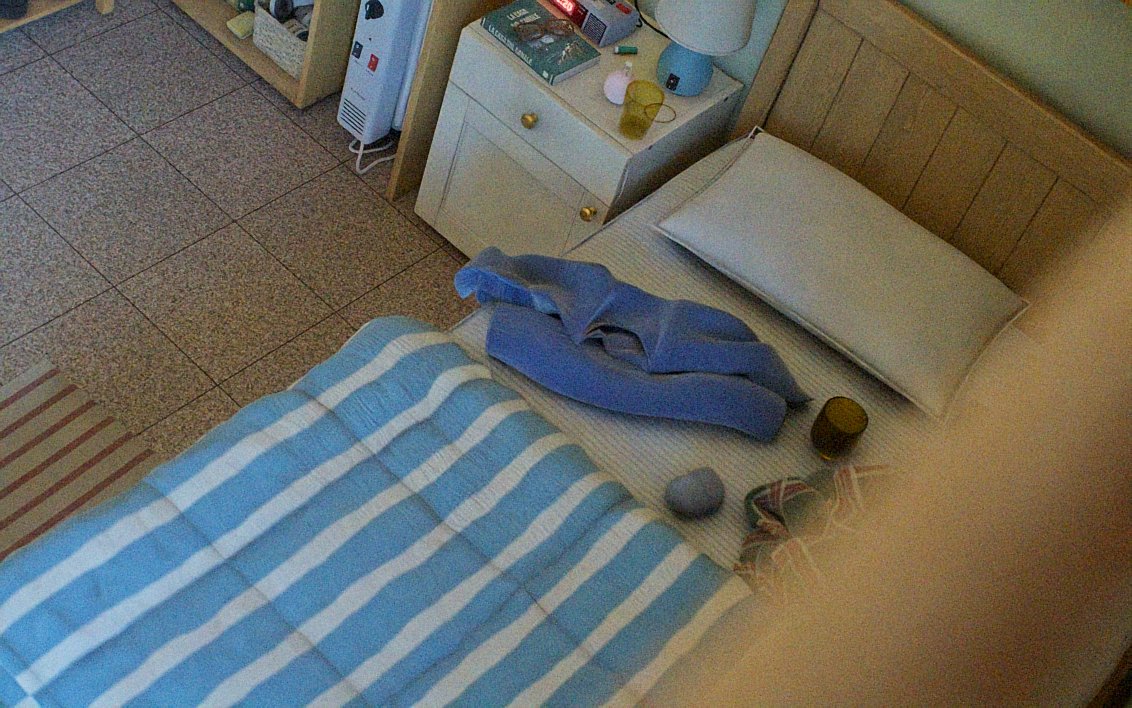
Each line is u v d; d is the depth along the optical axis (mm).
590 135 3180
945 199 3148
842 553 159
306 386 2553
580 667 2319
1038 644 157
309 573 2312
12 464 2986
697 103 3308
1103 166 2892
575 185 3267
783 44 3221
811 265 2921
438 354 2644
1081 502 167
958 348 2902
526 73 3243
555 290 2772
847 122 3221
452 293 3544
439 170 3521
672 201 3128
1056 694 160
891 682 146
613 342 2775
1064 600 161
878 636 149
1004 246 3106
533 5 3357
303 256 3512
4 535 2885
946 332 2899
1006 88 2952
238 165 3651
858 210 3036
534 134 3281
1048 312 198
